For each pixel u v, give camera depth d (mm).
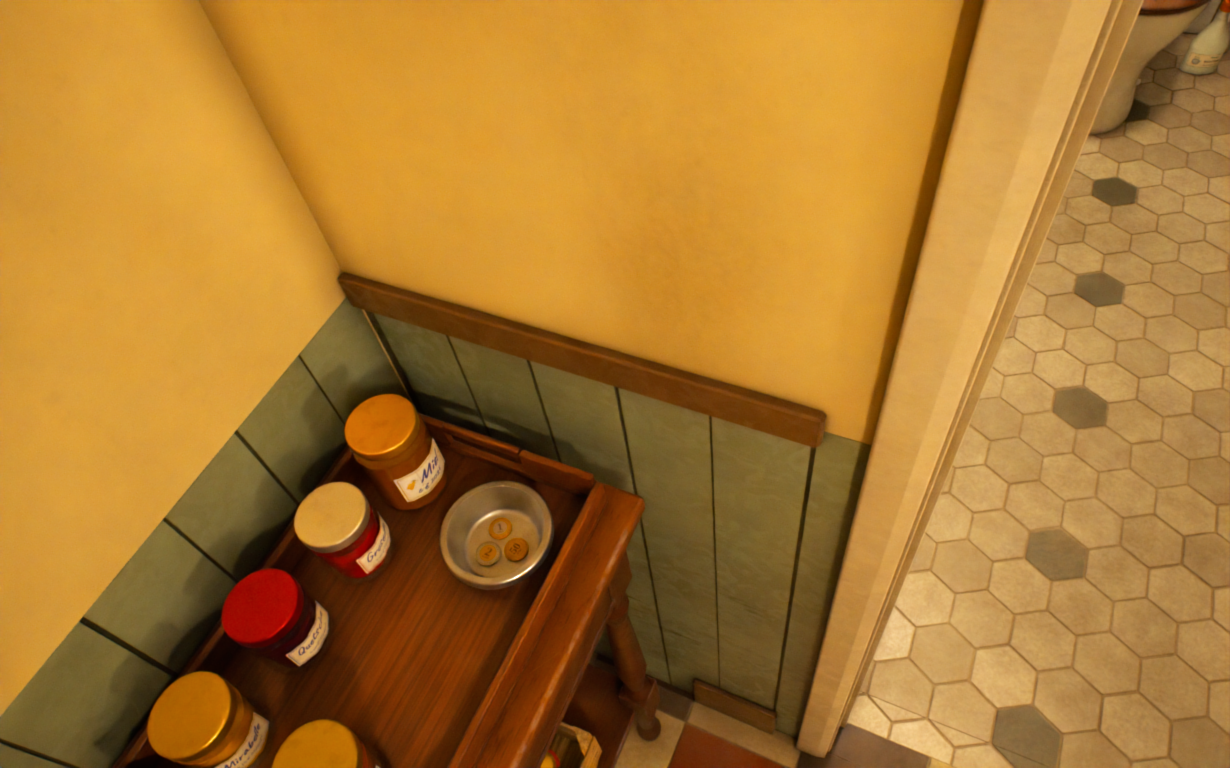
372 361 932
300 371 828
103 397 634
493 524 825
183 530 744
